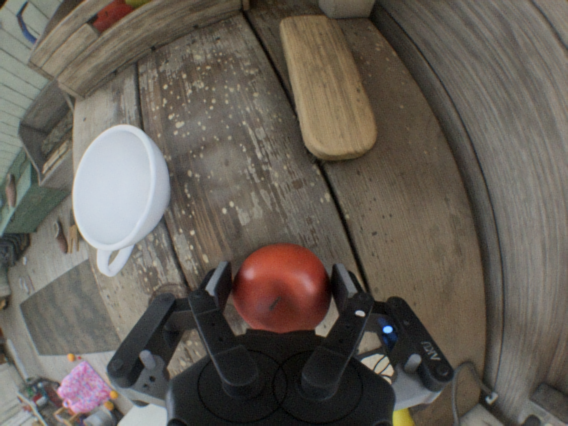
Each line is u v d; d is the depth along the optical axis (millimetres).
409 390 57
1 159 461
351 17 195
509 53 77
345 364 60
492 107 133
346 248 193
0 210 582
